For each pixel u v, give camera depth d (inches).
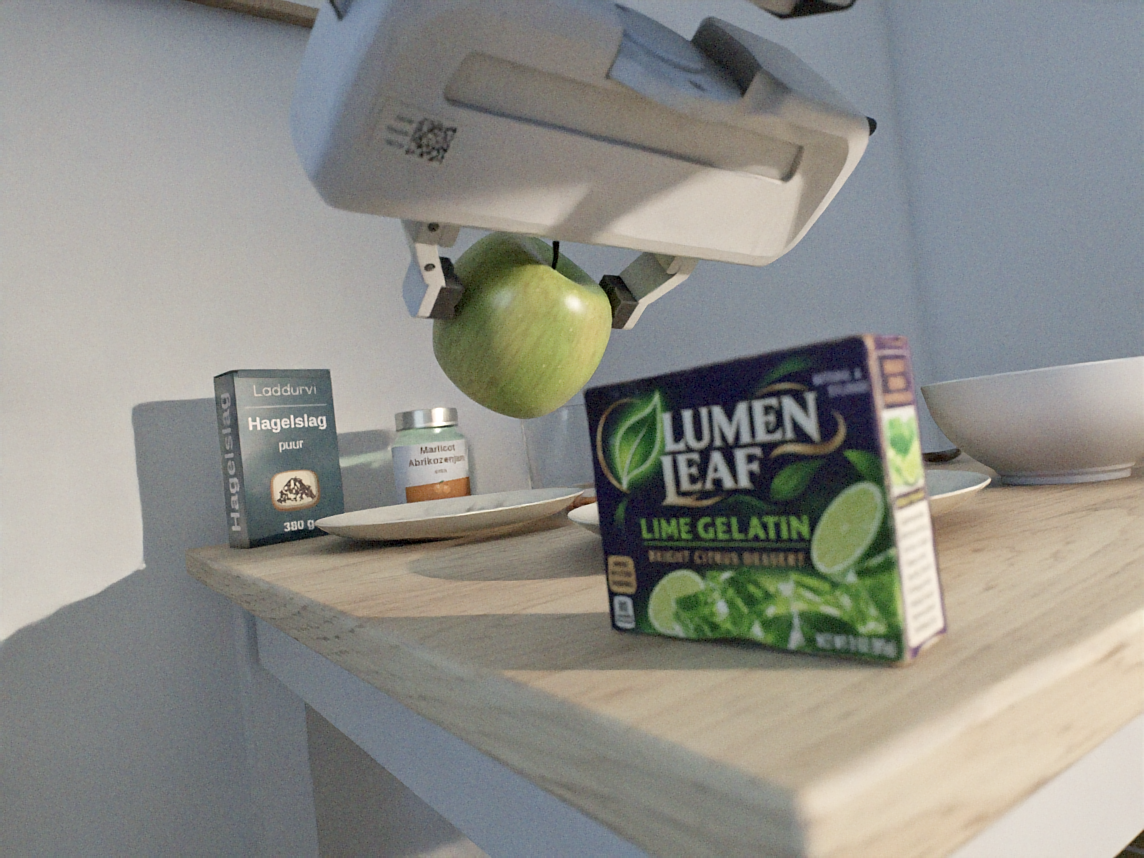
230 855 27.79
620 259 40.55
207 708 27.78
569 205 9.72
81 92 27.22
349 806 30.29
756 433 7.06
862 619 6.49
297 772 25.44
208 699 27.82
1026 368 50.80
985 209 52.22
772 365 6.93
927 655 6.57
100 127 27.46
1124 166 45.31
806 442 6.73
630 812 5.64
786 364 6.83
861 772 4.67
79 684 25.70
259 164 30.47
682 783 5.12
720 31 10.02
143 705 26.68
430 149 8.28
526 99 8.42
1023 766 5.65
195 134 29.23
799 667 6.63
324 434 26.38
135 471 27.15
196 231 28.95
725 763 4.93
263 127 30.68
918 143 55.83
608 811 5.88
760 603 7.13
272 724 25.13
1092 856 9.34
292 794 25.29
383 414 32.46
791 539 6.89
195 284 28.77
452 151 8.42
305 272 31.12
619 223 10.33
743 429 7.16
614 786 5.79
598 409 8.51
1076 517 12.74
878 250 53.99
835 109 9.90
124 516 26.84
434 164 8.44
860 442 6.41
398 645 9.53
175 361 28.17
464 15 7.32
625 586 8.38
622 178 9.75
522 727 6.94
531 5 7.54
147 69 28.49
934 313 55.82
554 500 19.77
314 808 25.66
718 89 9.06
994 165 51.50
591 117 8.96
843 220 51.97
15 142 26.00
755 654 7.15
